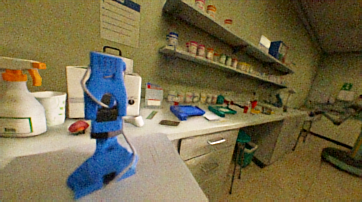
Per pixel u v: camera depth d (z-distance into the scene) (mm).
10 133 294
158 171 255
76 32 639
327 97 3743
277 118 1172
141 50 839
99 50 711
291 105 3358
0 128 288
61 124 392
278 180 1448
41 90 623
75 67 404
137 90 532
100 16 673
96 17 667
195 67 1141
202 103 1136
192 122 626
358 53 3273
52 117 370
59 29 603
